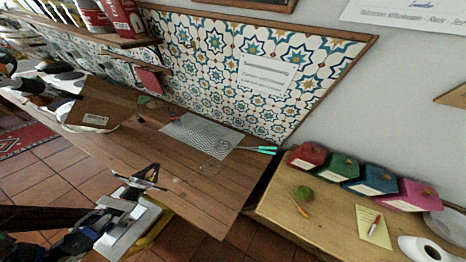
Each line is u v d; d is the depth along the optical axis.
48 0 0.614
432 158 0.462
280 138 0.744
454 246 0.503
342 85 0.420
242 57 0.487
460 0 0.233
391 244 0.493
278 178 0.646
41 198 1.207
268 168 1.095
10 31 0.886
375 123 0.461
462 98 0.312
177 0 0.454
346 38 0.329
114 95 0.646
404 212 0.577
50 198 1.212
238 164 0.685
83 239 0.345
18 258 0.281
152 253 1.008
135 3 0.506
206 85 0.694
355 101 0.438
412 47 0.301
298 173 0.673
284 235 0.963
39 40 0.963
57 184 1.300
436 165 0.474
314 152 0.594
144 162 0.653
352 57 0.353
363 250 0.474
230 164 0.681
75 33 0.568
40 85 0.428
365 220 0.540
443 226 0.546
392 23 0.283
